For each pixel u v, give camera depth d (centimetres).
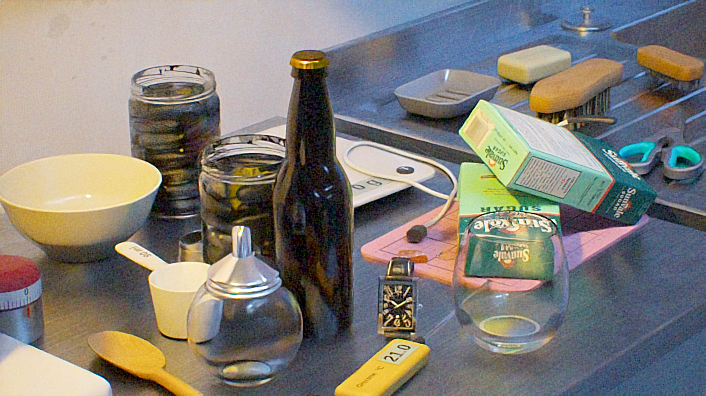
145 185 155.8
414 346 131.6
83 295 144.7
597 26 222.9
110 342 134.5
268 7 185.6
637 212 157.1
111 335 135.4
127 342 134.6
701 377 155.5
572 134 158.6
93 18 166.5
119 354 132.7
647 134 185.6
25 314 134.6
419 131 184.7
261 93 187.9
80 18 165.2
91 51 167.2
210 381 129.6
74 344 135.8
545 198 150.9
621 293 144.4
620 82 203.0
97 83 168.8
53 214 145.4
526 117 154.8
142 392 128.0
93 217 146.1
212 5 178.8
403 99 190.8
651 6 234.6
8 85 160.2
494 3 215.7
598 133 186.0
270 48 187.4
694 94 198.8
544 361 132.5
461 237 145.0
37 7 160.7
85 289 145.9
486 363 132.2
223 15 180.5
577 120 158.0
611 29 223.5
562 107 182.6
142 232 158.0
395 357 129.8
